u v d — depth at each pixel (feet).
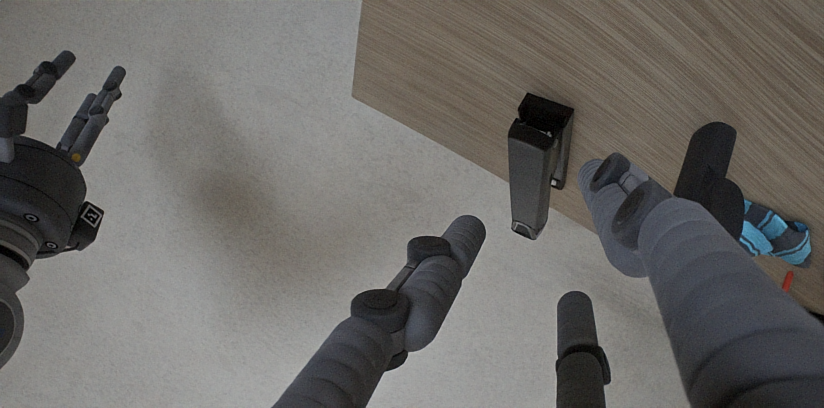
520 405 1.791
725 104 0.510
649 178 0.358
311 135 1.650
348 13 1.676
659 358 1.931
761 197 0.675
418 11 0.746
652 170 0.870
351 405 0.238
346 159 1.673
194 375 1.556
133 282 1.519
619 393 1.887
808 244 0.686
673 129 0.662
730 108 0.510
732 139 0.537
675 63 0.501
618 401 1.887
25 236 0.780
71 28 1.467
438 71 0.983
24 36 1.432
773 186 0.617
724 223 0.443
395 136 1.705
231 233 1.595
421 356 1.716
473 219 0.553
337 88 1.668
